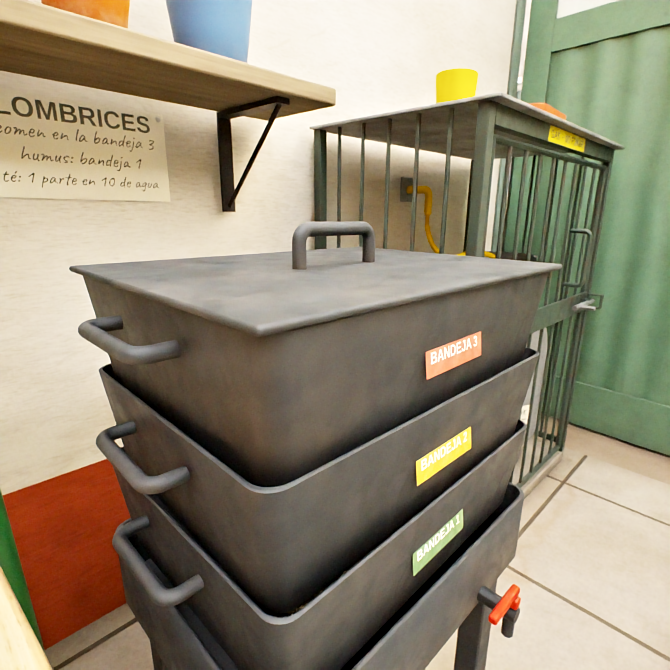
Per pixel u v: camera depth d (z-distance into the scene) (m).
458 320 0.364
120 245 0.689
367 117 0.775
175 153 0.721
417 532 0.385
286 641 0.286
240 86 0.582
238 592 0.299
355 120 0.796
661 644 0.755
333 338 0.256
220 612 0.344
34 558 0.689
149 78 0.553
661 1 1.161
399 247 1.197
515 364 0.470
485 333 0.413
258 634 0.295
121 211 0.680
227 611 0.330
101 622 0.780
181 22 0.569
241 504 0.270
